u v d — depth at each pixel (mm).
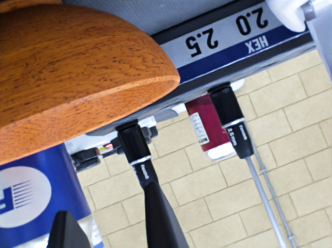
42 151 340
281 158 5116
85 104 317
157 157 5222
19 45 215
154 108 416
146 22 376
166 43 414
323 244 5064
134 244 5218
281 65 5137
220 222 5152
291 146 5111
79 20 229
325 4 354
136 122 437
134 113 416
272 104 5136
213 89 429
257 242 5117
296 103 5116
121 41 228
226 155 900
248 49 409
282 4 250
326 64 347
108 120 317
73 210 342
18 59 211
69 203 341
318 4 352
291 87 5124
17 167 331
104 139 746
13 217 327
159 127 5224
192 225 5174
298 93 5117
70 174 352
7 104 205
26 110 204
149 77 227
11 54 212
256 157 5137
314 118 5099
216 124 896
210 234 5158
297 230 5088
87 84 210
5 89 206
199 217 5170
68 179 348
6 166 330
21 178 330
